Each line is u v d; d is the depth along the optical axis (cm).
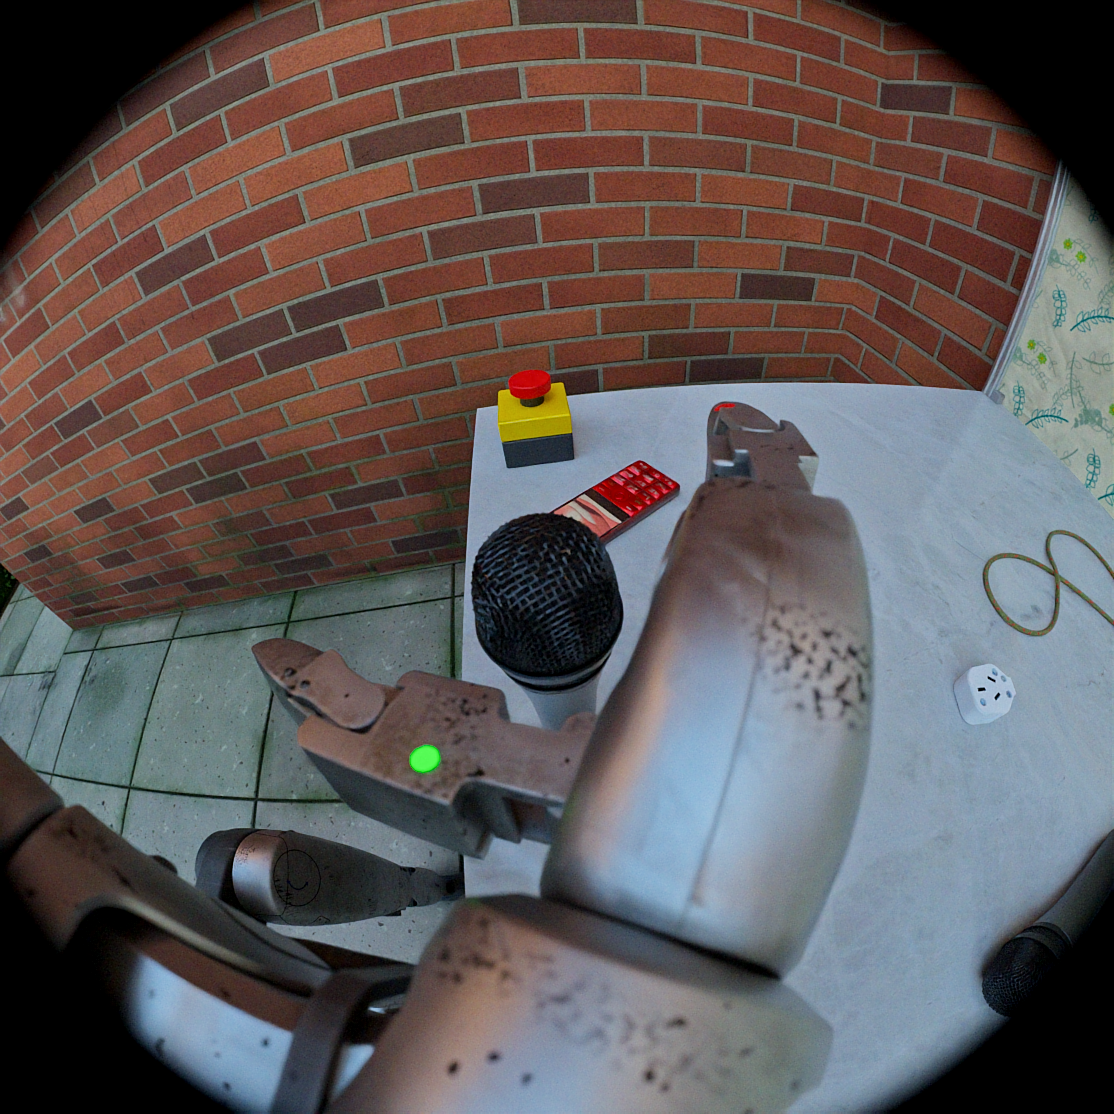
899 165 55.3
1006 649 24.9
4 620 145.3
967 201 44.6
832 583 5.4
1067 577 27.8
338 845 36.9
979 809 18.2
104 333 62.5
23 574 104.6
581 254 78.3
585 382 102.0
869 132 54.9
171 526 109.5
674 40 44.4
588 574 11.4
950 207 49.1
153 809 87.7
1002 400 49.2
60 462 80.5
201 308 68.3
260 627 131.2
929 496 36.7
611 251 78.4
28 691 112.8
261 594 140.3
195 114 38.1
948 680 24.5
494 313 85.9
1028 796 17.5
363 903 35.1
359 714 7.5
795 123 56.1
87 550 106.7
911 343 74.4
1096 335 28.0
